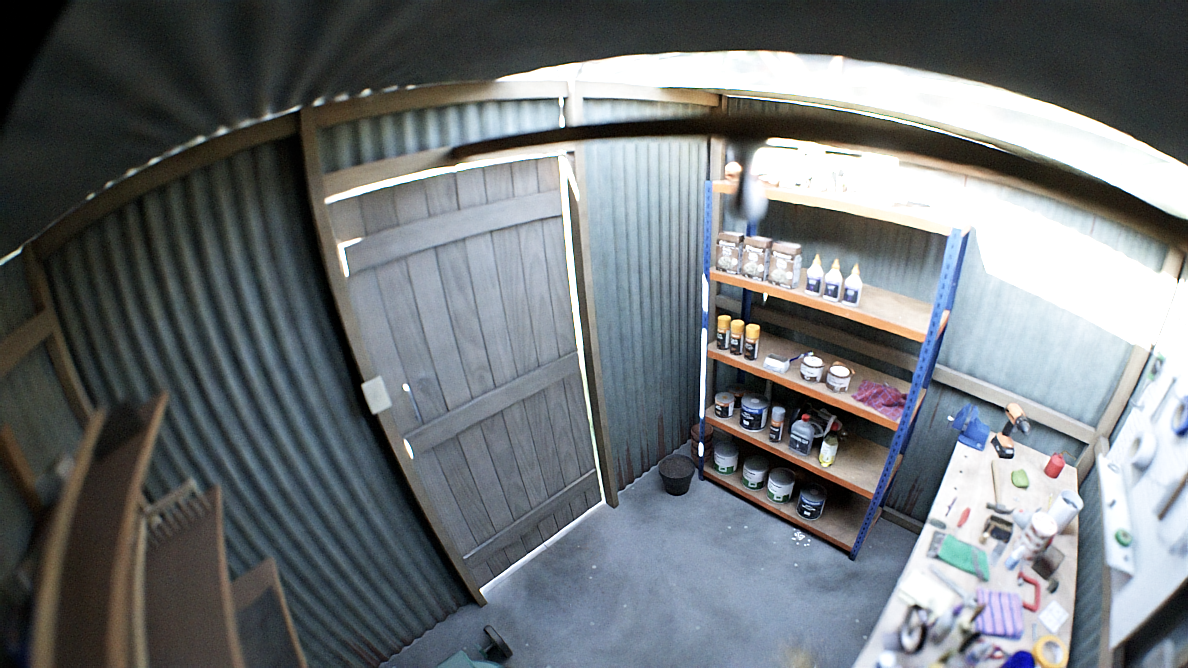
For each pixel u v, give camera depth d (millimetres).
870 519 2075
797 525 2506
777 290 1853
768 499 2549
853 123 487
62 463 205
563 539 2382
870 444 2311
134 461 314
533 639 1853
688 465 2686
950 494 1495
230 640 378
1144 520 793
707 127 620
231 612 428
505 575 2148
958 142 418
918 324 1585
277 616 654
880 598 2067
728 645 1881
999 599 1083
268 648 591
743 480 2630
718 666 1791
